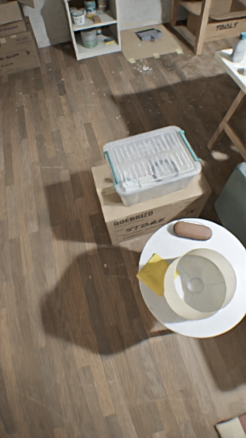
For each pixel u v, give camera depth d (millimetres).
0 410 1061
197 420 1046
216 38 2677
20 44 2251
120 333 1277
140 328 1288
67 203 1686
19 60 2375
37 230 1589
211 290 930
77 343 1252
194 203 1357
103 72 2419
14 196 1722
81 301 1365
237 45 1178
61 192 1732
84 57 2549
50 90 2299
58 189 1745
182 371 1173
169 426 1037
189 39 2706
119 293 1385
